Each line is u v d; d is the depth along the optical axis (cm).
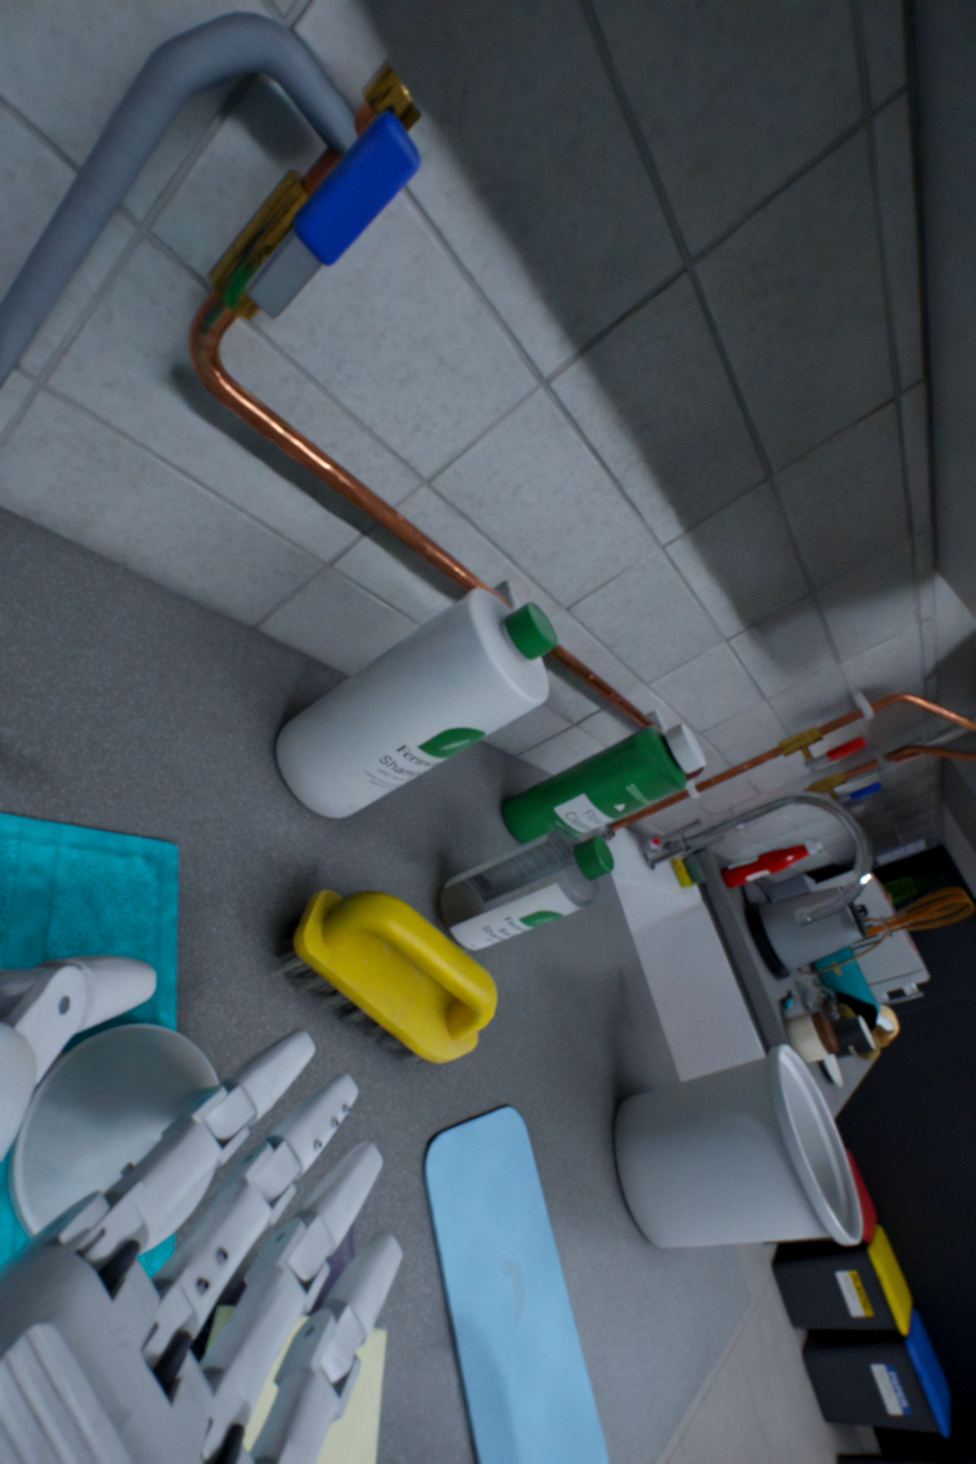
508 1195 42.8
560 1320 41.1
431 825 57.5
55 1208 22.2
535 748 81.5
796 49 27.3
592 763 64.6
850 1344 245.3
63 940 28.0
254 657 48.5
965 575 60.5
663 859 113.6
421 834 55.5
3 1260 21.4
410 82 25.6
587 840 47.7
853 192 33.0
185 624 44.2
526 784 78.7
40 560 36.8
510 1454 33.5
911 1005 217.6
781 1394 225.0
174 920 32.9
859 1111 292.0
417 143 27.4
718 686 78.5
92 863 30.7
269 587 48.0
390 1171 36.6
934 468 53.5
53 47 22.4
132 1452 8.7
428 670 38.6
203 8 22.5
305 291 31.5
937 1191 266.9
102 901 30.3
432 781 61.1
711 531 53.9
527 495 46.1
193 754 39.5
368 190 22.9
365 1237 33.3
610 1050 64.4
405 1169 37.5
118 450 36.1
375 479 42.0
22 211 26.2
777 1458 203.8
